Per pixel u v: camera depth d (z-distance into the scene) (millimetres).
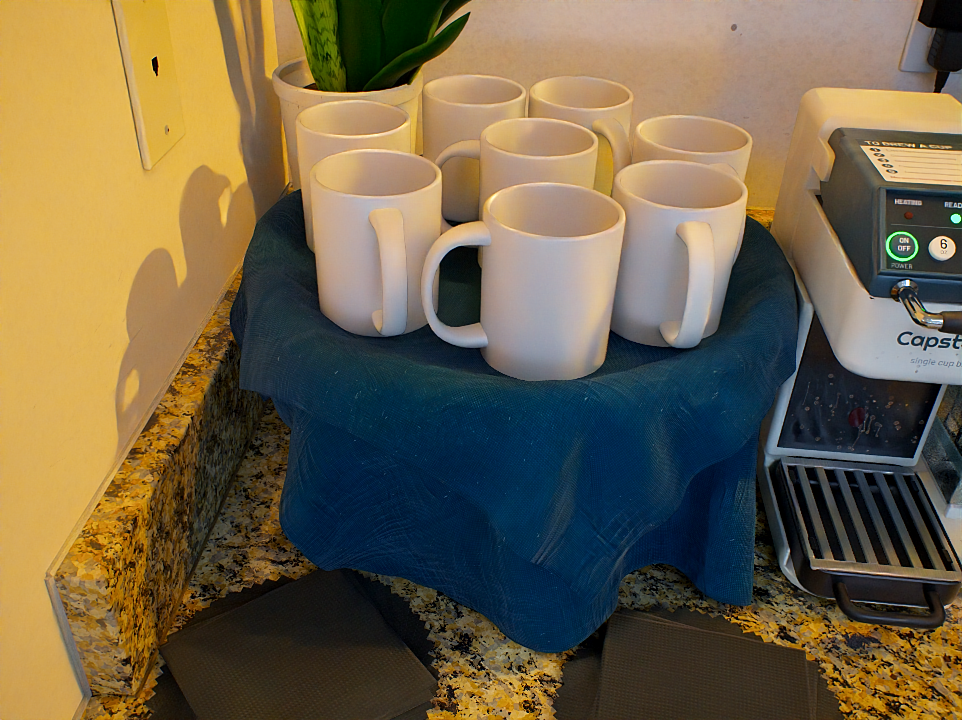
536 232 565
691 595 627
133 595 532
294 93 756
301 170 643
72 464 512
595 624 562
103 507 535
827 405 673
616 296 577
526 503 498
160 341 629
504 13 845
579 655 576
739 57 855
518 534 501
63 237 486
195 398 629
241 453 732
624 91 716
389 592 611
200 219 694
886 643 598
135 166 571
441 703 549
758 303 588
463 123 680
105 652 523
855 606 583
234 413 707
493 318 531
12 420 447
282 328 554
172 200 635
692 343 537
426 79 884
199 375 653
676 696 537
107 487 550
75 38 487
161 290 625
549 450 493
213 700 529
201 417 631
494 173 606
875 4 822
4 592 449
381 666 550
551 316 510
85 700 541
